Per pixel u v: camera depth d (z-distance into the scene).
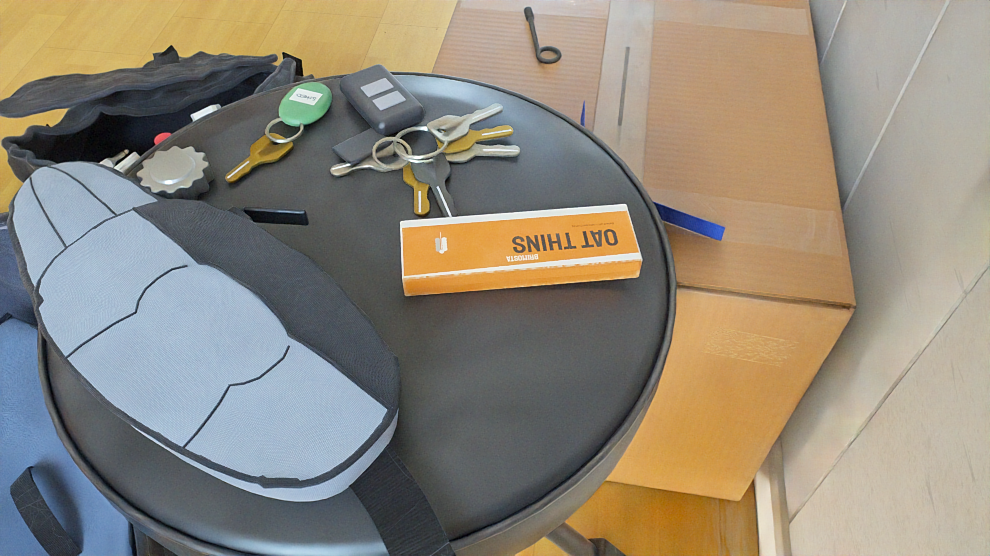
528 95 0.717
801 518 0.714
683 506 0.831
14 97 0.951
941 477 0.471
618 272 0.406
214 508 0.341
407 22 1.412
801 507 0.722
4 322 0.732
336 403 0.325
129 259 0.375
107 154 1.104
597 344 0.390
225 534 0.337
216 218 0.395
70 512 0.686
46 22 1.418
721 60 0.749
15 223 0.428
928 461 0.489
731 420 0.706
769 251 0.595
